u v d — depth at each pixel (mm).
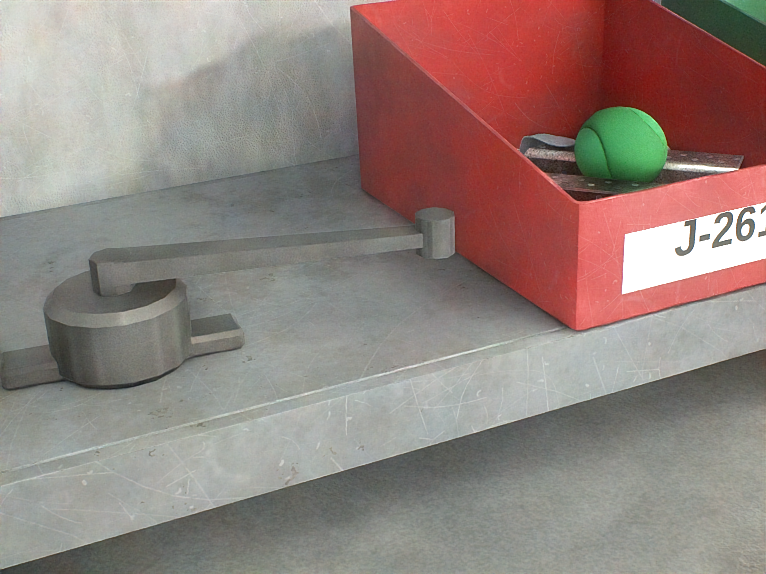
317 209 975
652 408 888
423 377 700
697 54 960
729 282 783
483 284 819
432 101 851
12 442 643
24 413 673
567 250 725
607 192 829
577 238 714
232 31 1077
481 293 805
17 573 729
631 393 910
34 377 698
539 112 1071
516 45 1036
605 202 710
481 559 725
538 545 736
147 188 1095
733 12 1001
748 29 989
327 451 688
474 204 825
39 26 1001
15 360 705
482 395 725
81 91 1036
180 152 1096
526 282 782
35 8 994
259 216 965
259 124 1121
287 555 736
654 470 809
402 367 708
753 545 727
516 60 1041
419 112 875
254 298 811
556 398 753
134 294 700
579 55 1069
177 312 699
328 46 1124
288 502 790
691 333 786
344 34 1127
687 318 780
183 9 1050
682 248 752
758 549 723
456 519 765
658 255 745
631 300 750
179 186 1048
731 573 703
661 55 1002
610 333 754
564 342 739
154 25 1044
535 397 745
